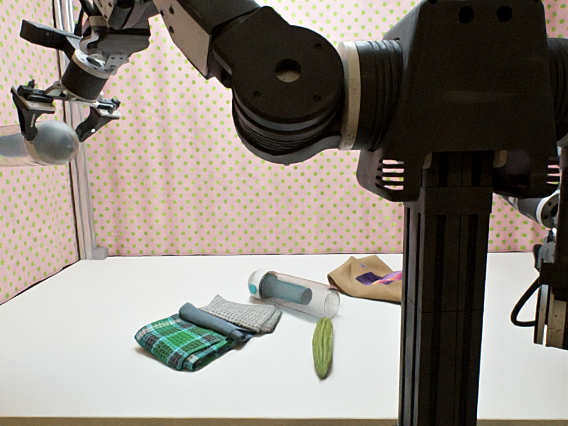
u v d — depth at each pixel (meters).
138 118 1.368
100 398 0.639
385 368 0.705
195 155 1.384
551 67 0.348
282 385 0.663
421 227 0.392
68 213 1.350
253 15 0.360
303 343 0.798
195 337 0.766
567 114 0.357
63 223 1.333
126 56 0.589
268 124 0.345
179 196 1.405
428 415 0.427
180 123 1.367
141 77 1.346
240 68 0.346
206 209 1.412
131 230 1.429
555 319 0.387
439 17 0.326
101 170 1.407
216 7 0.374
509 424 0.576
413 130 0.340
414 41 0.333
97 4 0.485
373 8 1.288
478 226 0.386
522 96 0.338
